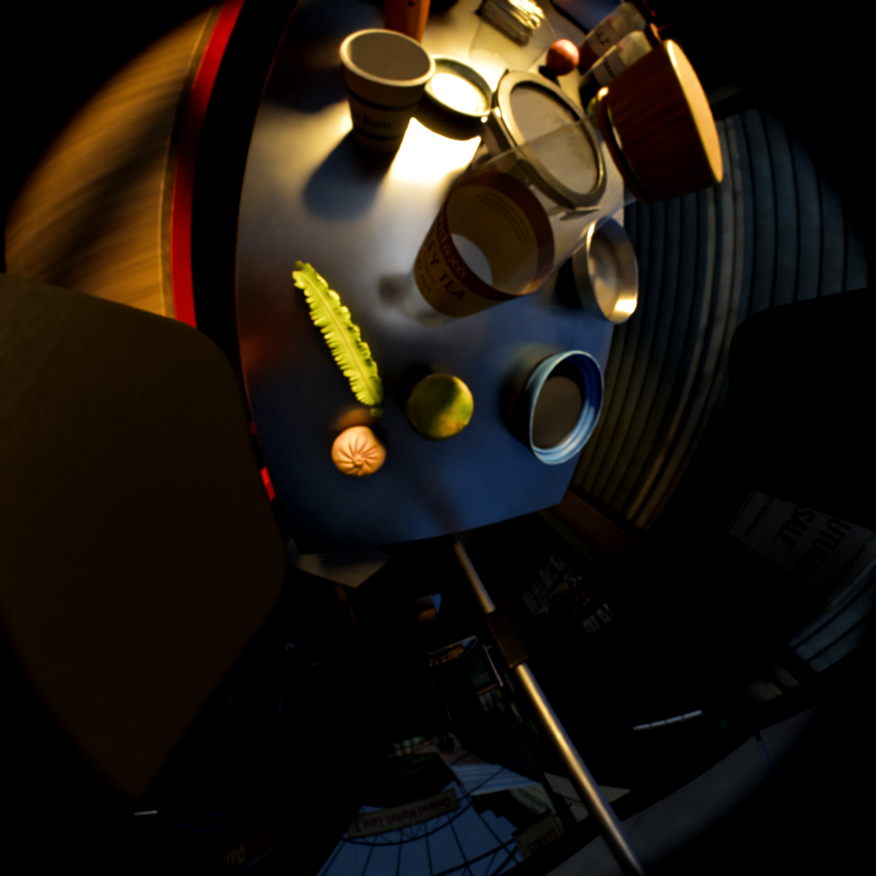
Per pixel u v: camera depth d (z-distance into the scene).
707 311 0.463
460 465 0.279
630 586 0.822
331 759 2.514
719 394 0.490
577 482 1.364
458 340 0.208
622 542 0.952
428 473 0.268
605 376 1.092
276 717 1.964
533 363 0.249
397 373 0.203
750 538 0.339
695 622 0.417
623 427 1.005
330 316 0.149
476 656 3.007
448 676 1.216
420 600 1.946
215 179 0.346
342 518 0.255
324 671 2.851
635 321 0.823
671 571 0.644
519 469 0.324
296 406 0.183
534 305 0.215
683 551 0.636
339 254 0.138
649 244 0.600
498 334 0.218
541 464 0.339
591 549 1.130
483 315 0.204
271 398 0.171
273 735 1.620
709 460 0.552
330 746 2.874
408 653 3.335
